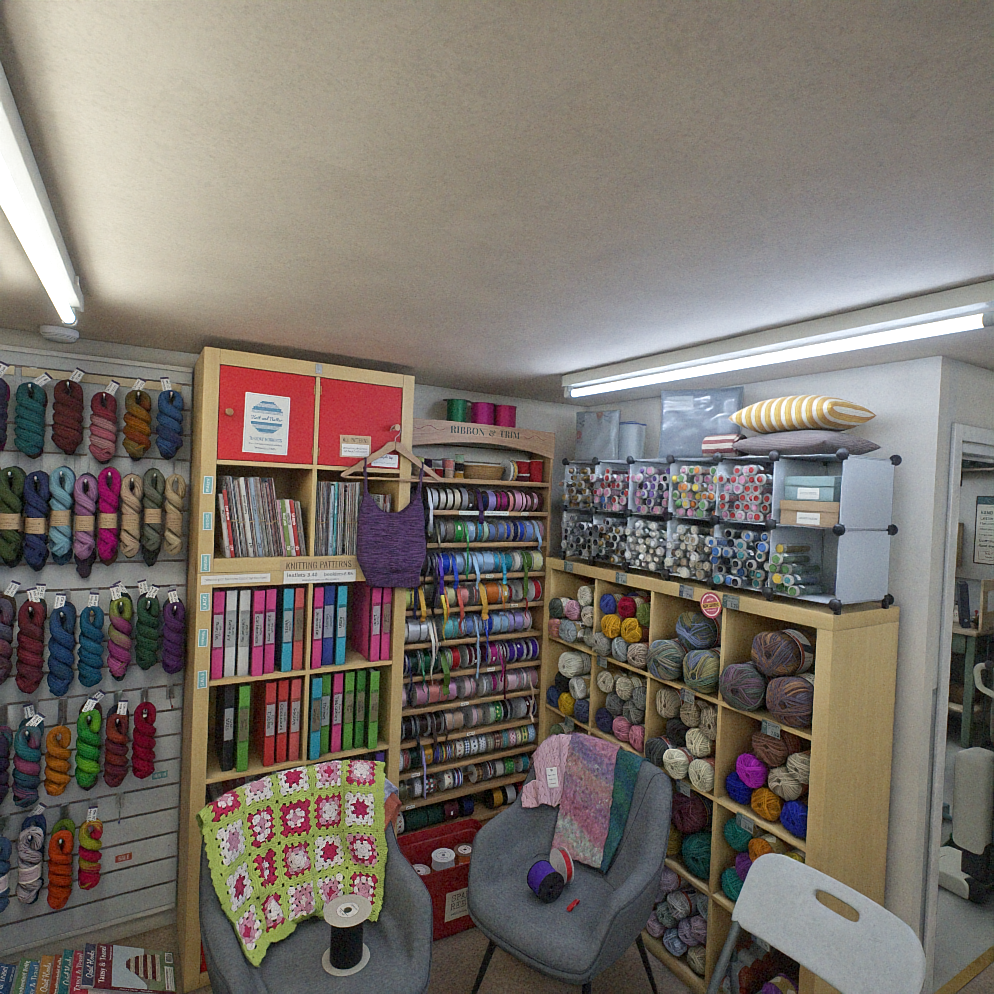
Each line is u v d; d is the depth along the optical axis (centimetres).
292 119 82.9
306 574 231.3
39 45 70.5
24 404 202.0
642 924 198.2
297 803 200.2
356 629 264.0
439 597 285.1
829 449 190.7
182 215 115.0
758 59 68.0
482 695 303.0
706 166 90.4
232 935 165.5
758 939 202.1
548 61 69.7
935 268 125.4
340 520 240.1
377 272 141.5
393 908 188.8
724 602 217.1
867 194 96.6
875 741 199.0
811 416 191.8
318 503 235.8
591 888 211.5
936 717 203.5
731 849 223.5
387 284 149.8
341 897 180.7
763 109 76.6
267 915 181.4
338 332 199.8
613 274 136.5
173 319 191.9
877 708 198.9
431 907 182.5
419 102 78.1
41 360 217.7
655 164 90.4
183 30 67.2
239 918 176.1
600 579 278.0
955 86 71.0
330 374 233.5
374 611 247.3
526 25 64.4
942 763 204.9
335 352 230.8
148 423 223.3
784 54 67.0
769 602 202.1
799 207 101.8
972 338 175.9
